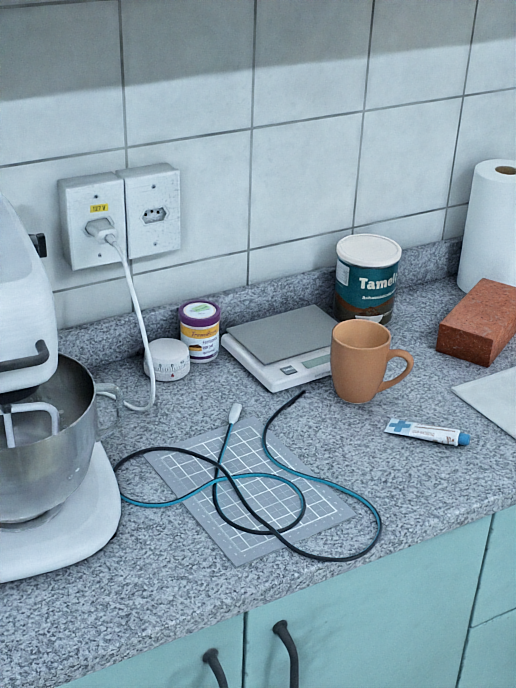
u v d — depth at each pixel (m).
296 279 1.566
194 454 1.266
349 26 1.406
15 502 1.019
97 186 1.285
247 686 1.180
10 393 1.003
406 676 1.361
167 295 1.481
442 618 1.332
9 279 0.949
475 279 1.663
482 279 1.621
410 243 1.683
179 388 1.410
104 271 1.404
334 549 1.133
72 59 1.227
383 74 1.478
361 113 1.494
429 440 1.313
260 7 1.321
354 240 1.562
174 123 1.343
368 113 1.500
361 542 1.145
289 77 1.398
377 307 1.543
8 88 1.205
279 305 1.574
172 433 1.316
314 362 1.436
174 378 1.419
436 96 1.551
